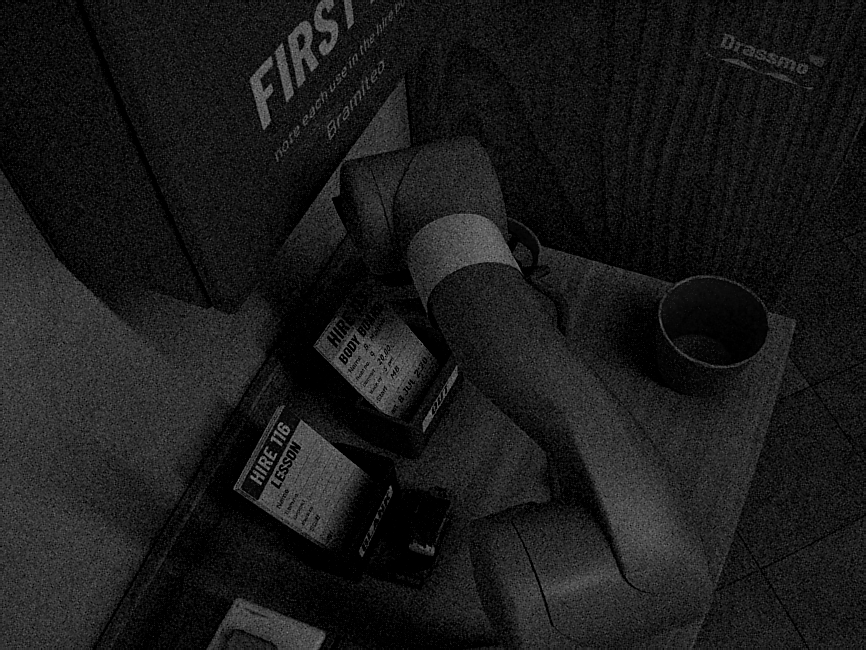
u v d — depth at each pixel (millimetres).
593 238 1024
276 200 463
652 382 887
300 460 726
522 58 823
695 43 727
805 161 792
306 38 425
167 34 320
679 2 695
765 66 716
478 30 811
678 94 787
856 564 1632
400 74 558
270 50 398
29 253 471
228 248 434
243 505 828
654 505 298
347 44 470
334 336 758
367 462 782
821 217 2127
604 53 779
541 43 797
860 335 1931
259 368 833
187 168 373
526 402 318
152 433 679
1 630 546
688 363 798
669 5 702
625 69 786
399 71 554
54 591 603
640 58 767
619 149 882
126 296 582
